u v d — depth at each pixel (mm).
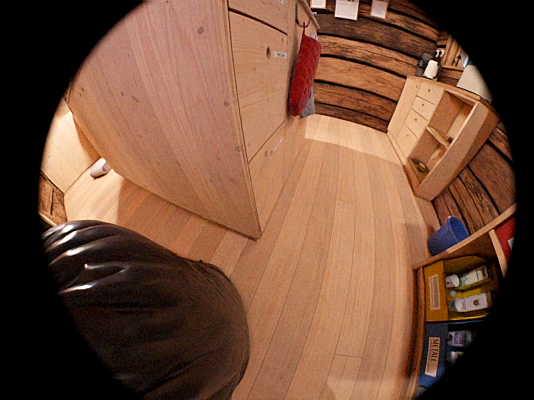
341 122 1696
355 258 634
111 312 65
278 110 385
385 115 1456
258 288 560
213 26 101
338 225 752
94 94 224
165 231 711
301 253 661
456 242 421
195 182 422
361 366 326
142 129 304
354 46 997
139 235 168
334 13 766
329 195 885
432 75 639
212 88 176
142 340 71
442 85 496
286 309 506
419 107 830
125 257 117
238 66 166
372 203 847
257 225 507
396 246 655
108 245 102
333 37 1001
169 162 389
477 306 208
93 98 241
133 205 825
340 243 687
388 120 1483
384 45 853
